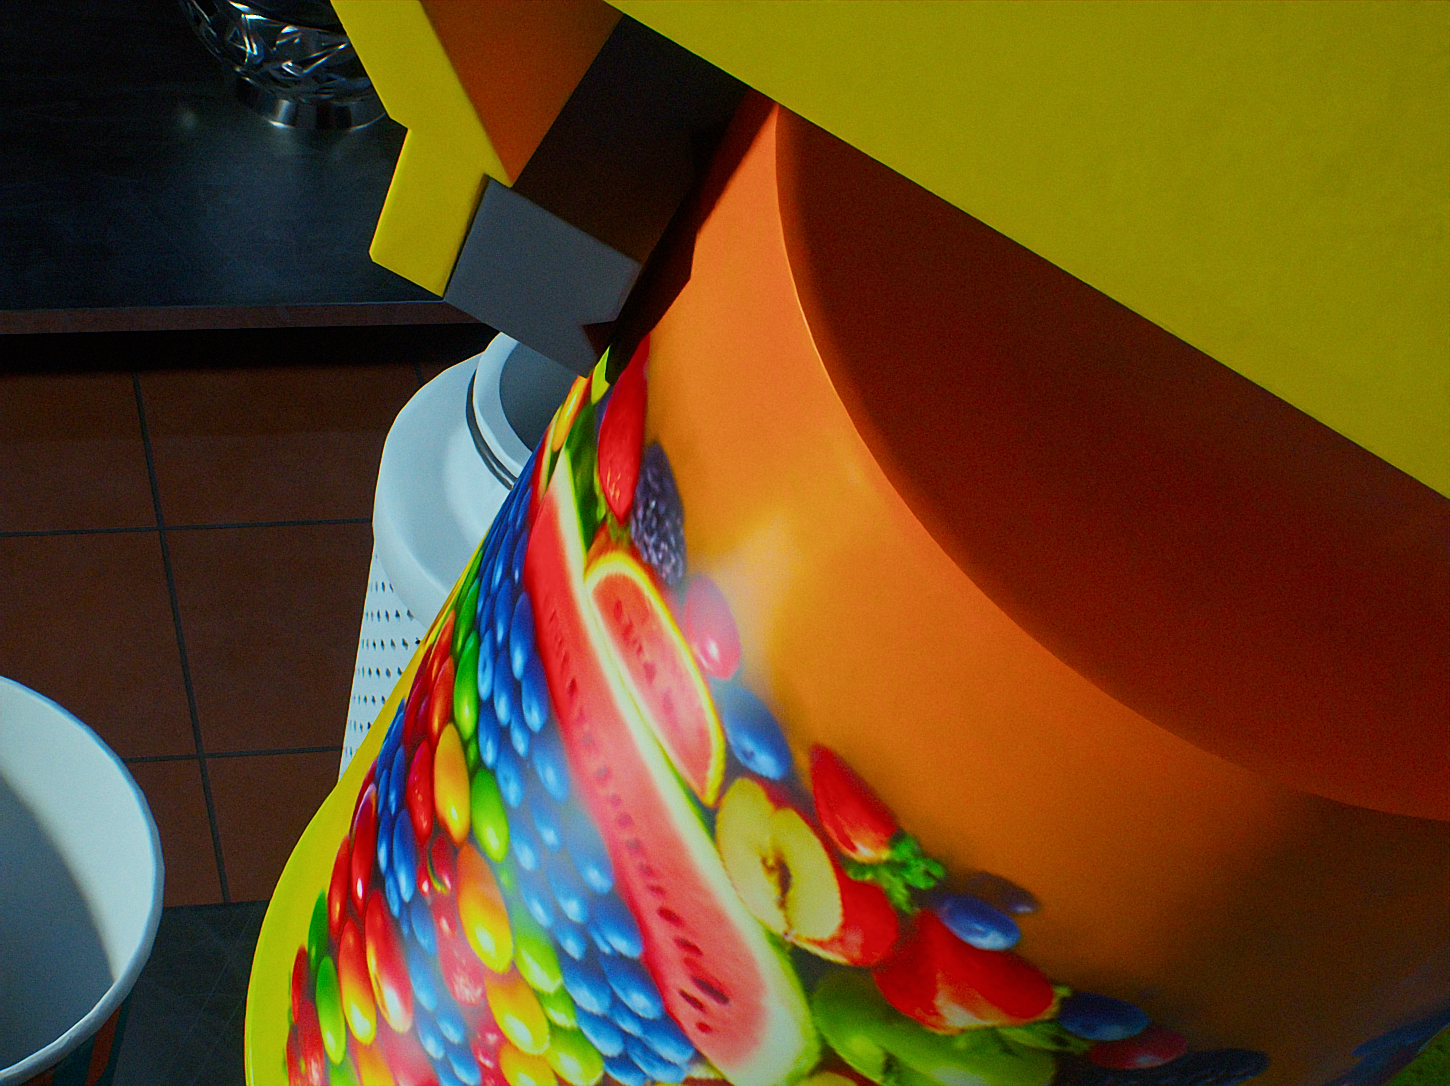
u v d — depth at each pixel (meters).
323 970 0.231
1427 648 0.149
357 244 2.025
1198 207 0.123
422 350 2.192
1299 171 0.119
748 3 0.126
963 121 0.126
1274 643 0.147
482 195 0.166
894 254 0.152
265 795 1.864
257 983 0.255
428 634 0.222
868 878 0.163
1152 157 0.122
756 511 0.156
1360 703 0.147
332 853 0.233
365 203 2.059
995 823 0.154
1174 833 0.148
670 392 0.165
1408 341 0.124
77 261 1.961
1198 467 0.151
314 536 2.035
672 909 0.177
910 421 0.147
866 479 0.147
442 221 0.169
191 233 2.003
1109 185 0.125
